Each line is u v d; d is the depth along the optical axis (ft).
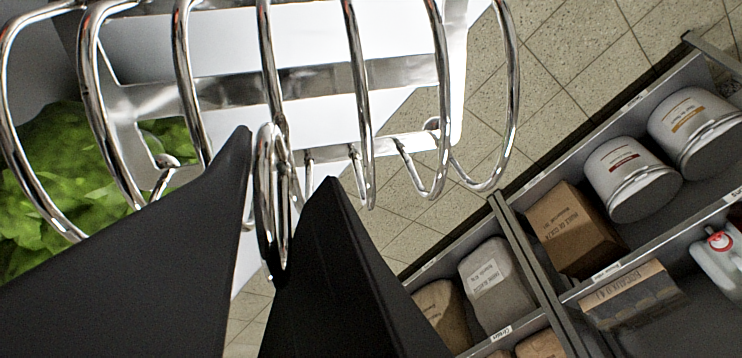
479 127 5.010
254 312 7.257
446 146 0.355
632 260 4.231
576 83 4.801
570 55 4.463
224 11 0.785
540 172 5.987
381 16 0.866
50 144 0.632
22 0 0.680
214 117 0.962
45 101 0.834
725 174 5.040
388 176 5.322
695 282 4.926
